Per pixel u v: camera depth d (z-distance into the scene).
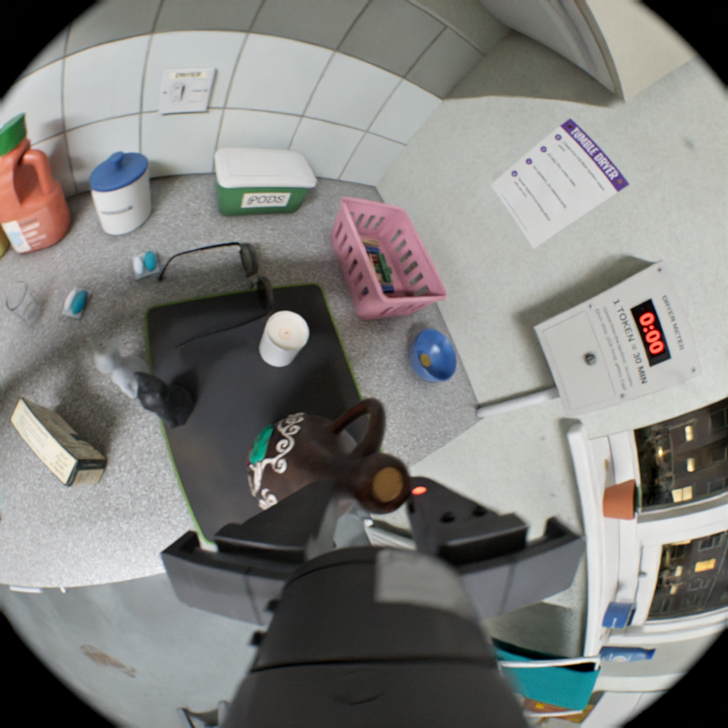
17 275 0.155
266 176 0.359
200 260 0.352
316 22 0.179
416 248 0.499
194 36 0.124
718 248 0.116
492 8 0.138
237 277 0.376
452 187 0.471
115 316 0.262
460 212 0.476
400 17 0.189
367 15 0.181
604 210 0.260
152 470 0.237
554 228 0.337
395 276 0.544
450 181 0.469
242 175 0.336
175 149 0.311
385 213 0.501
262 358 0.354
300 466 0.187
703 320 0.166
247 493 0.285
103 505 0.184
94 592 0.410
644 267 0.234
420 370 0.444
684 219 0.154
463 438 0.602
